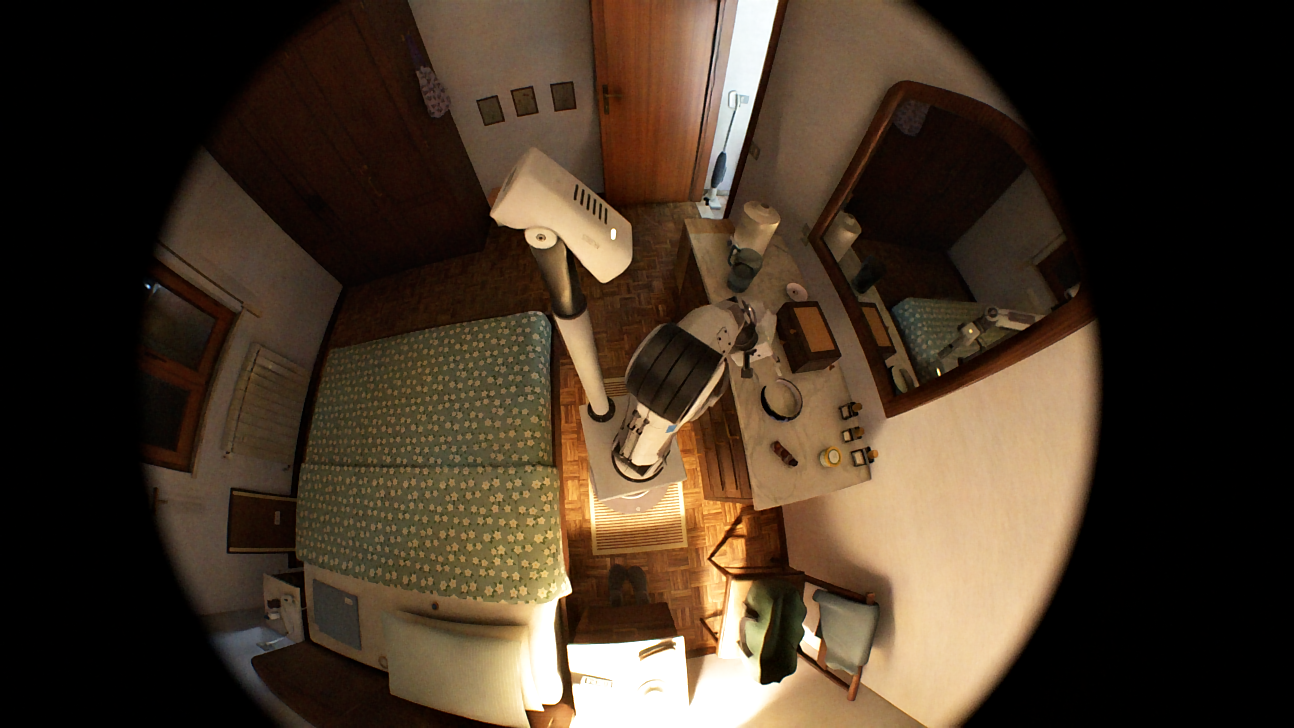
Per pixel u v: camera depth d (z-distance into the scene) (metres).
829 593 0.796
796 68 0.713
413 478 1.117
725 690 0.870
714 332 0.346
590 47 1.294
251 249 1.208
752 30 1.114
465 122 1.673
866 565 0.785
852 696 0.506
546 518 1.084
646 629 1.042
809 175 0.919
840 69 0.529
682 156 2.094
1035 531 0.222
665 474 0.838
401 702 0.640
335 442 1.209
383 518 1.046
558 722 0.706
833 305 0.979
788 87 0.813
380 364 1.373
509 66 1.339
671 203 2.579
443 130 1.507
